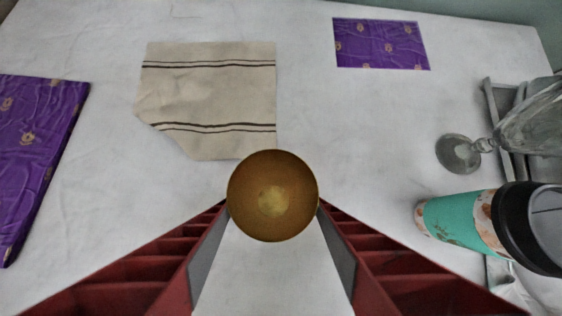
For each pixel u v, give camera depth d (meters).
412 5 0.402
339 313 0.238
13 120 0.285
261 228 0.160
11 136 0.278
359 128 0.315
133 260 0.072
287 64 0.346
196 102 0.313
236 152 0.284
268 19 0.376
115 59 0.333
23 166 0.267
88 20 0.356
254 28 0.368
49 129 0.284
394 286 0.063
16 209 0.249
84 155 0.282
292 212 0.208
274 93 0.326
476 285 0.060
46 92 0.300
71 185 0.268
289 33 0.368
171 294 0.060
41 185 0.261
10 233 0.239
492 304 0.056
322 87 0.335
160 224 0.259
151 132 0.297
